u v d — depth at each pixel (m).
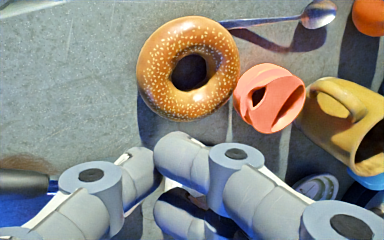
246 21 0.285
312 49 0.335
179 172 0.088
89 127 0.286
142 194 0.098
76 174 0.089
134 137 0.309
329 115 0.314
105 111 0.284
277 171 0.416
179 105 0.271
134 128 0.303
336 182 0.437
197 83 0.304
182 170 0.087
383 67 0.388
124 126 0.298
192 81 0.301
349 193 0.493
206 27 0.245
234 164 0.078
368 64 0.376
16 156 0.275
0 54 0.232
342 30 0.337
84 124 0.283
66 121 0.275
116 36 0.255
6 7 0.687
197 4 0.266
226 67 0.267
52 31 0.237
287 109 0.328
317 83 0.308
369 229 0.055
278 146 0.392
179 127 0.322
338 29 0.334
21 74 0.244
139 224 0.371
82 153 0.297
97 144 0.298
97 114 0.282
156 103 0.263
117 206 0.089
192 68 0.294
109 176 0.089
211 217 0.092
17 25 0.227
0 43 0.229
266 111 0.303
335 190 0.449
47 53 0.243
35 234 0.065
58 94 0.261
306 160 0.426
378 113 0.279
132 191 0.094
